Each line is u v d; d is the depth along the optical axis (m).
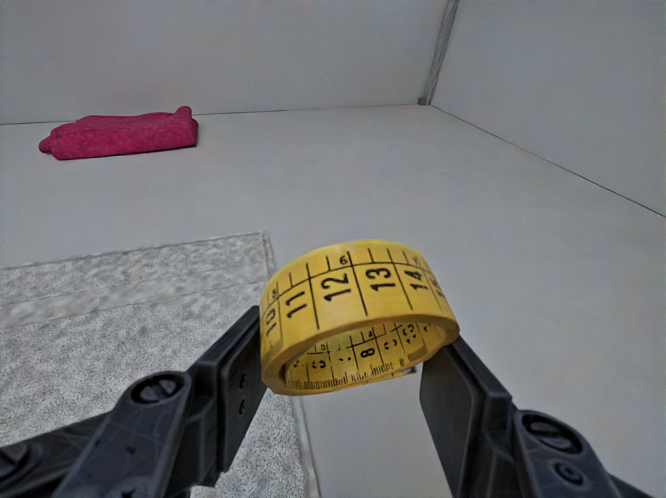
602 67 0.484
